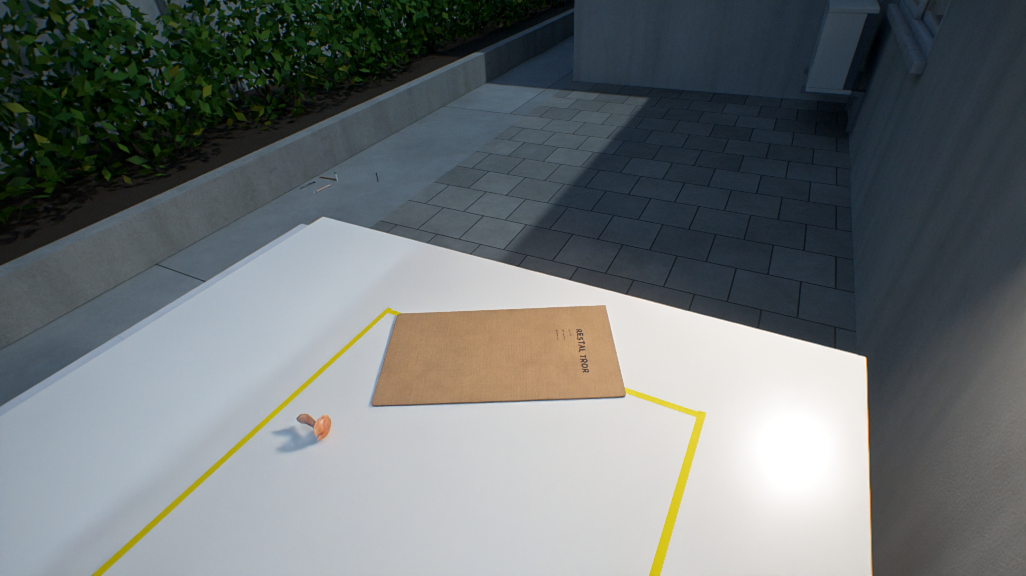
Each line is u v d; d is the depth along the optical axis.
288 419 0.821
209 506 0.704
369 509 0.689
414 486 0.713
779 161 3.549
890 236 2.018
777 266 2.553
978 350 1.109
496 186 3.455
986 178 1.295
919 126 2.023
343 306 1.054
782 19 4.311
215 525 0.682
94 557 0.655
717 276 2.511
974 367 1.106
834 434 0.747
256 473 0.743
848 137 3.830
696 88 4.928
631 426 0.777
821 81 3.574
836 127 4.003
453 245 2.869
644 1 4.704
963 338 1.191
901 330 1.615
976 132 1.438
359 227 1.320
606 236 2.865
